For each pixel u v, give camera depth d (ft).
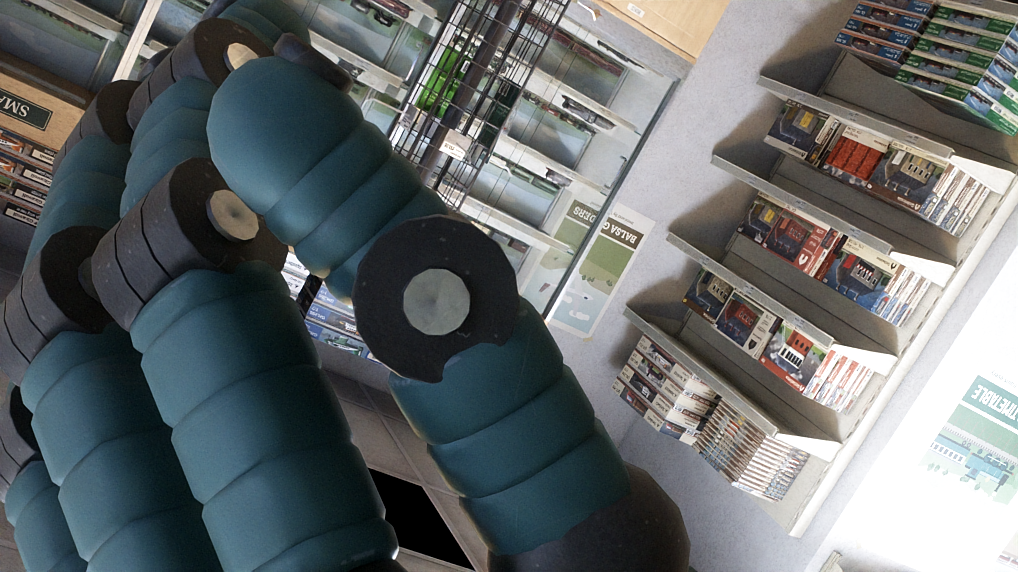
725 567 16.208
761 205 16.889
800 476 15.297
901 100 15.978
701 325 17.843
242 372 0.358
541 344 0.357
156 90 0.418
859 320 15.332
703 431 15.733
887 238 15.393
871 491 14.899
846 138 15.647
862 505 14.946
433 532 13.271
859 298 14.565
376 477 13.914
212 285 0.363
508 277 0.348
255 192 0.346
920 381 14.557
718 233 17.949
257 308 0.367
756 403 16.321
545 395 0.358
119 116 0.458
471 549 13.395
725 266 17.802
